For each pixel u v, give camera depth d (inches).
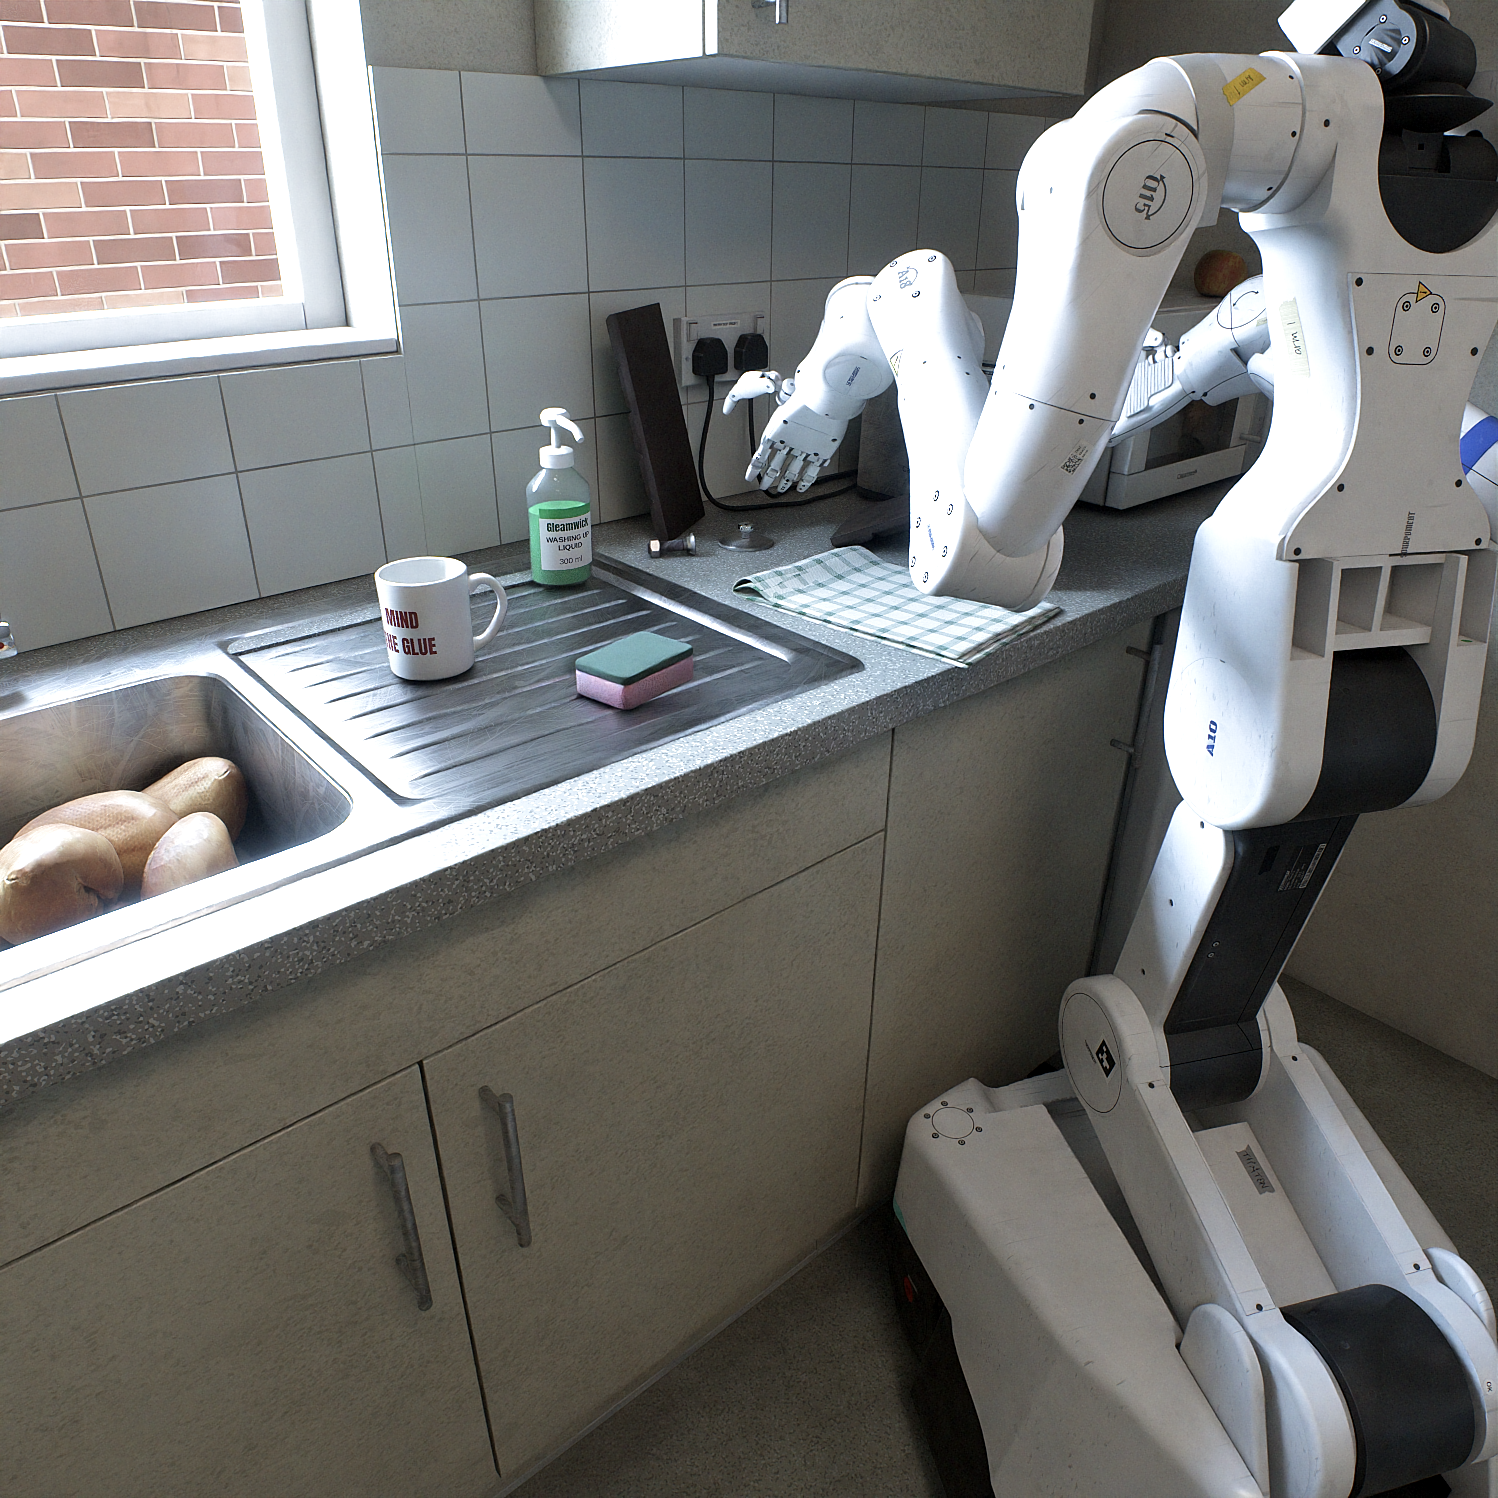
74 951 25.20
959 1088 50.56
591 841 31.96
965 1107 49.46
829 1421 51.28
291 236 47.82
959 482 32.30
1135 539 56.23
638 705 37.87
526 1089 36.08
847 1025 48.16
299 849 29.35
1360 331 29.83
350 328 49.67
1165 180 27.35
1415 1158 65.45
